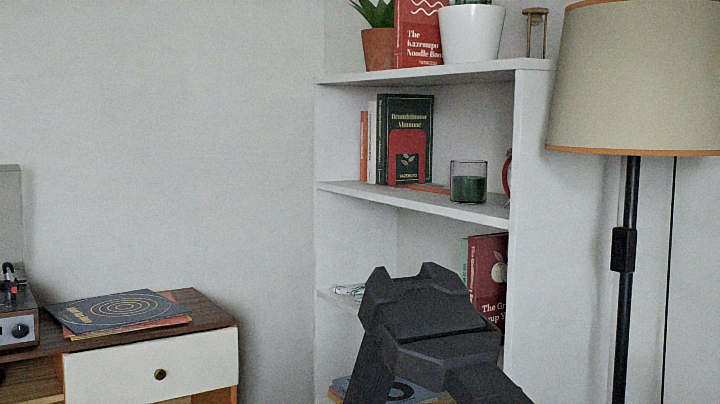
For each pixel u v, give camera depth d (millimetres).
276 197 2336
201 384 1814
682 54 941
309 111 2364
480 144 1664
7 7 1840
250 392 2373
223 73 2184
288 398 2457
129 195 2072
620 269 1095
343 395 1861
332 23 2303
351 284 1944
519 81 1161
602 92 980
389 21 1682
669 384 1267
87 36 1956
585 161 1264
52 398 1635
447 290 596
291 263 2398
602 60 980
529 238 1209
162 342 1743
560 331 1284
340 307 1772
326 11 2335
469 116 1694
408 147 1759
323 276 1895
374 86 1910
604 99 977
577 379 1327
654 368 1293
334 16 2288
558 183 1232
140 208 2094
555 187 1229
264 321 2369
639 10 949
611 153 970
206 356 1812
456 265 1774
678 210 1230
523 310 1223
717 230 1169
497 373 512
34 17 1878
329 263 1900
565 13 1076
